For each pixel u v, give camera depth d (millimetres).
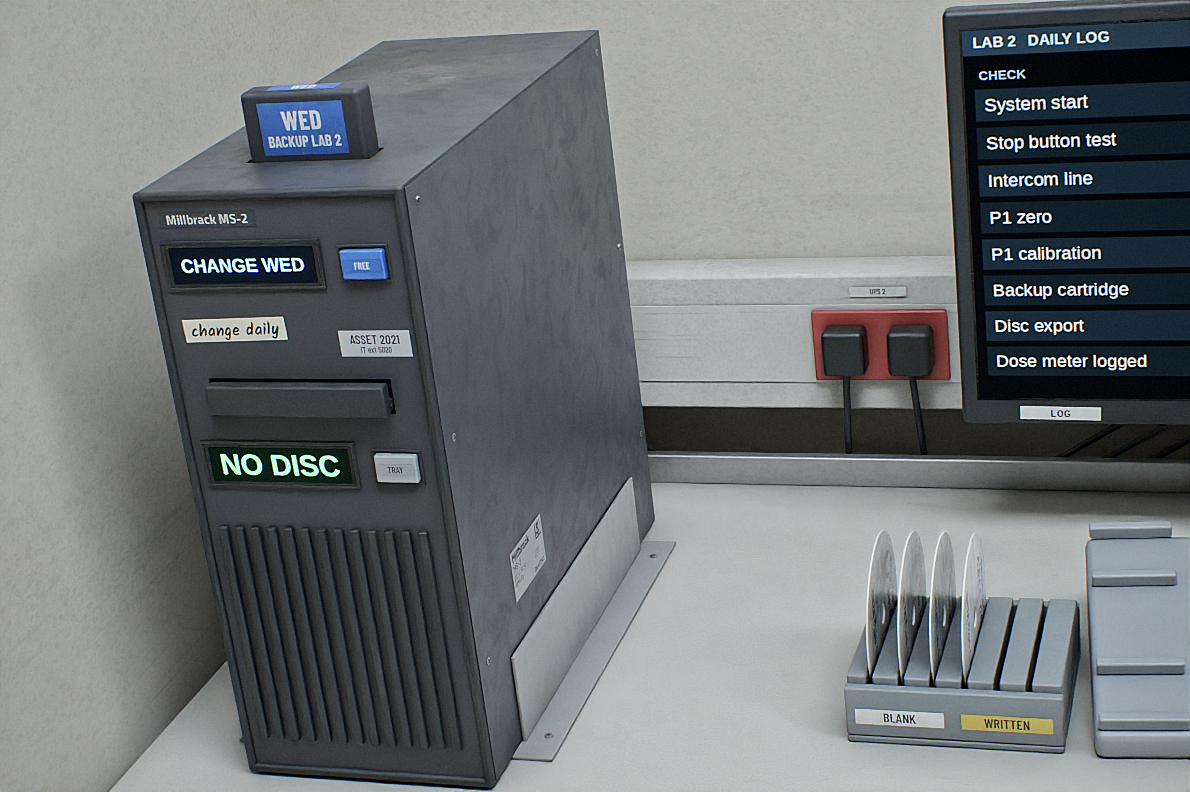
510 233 1471
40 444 1458
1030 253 1584
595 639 1633
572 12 1845
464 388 1389
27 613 1444
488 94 1495
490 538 1437
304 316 1345
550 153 1552
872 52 1779
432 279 1335
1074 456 1869
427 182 1326
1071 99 1529
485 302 1425
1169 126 1515
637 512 1772
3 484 1416
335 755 1480
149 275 1364
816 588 1676
